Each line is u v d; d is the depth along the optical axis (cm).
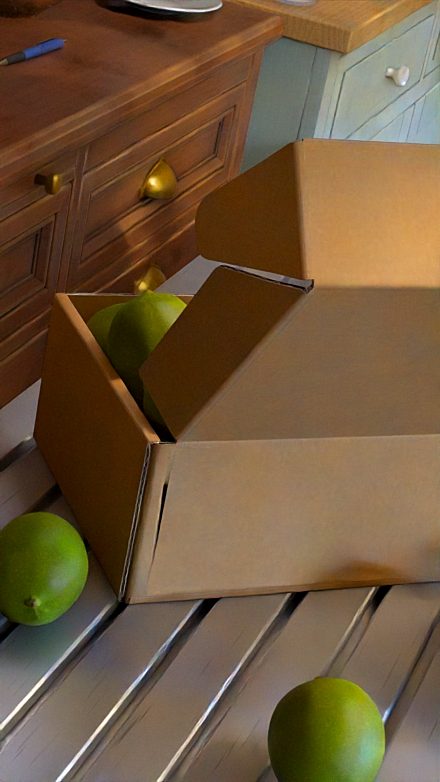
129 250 173.3
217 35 179.7
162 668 94.8
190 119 177.4
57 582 91.1
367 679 95.4
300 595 104.3
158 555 96.6
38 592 90.9
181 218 185.7
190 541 97.0
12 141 136.2
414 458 100.2
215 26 183.0
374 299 79.2
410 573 105.0
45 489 107.9
